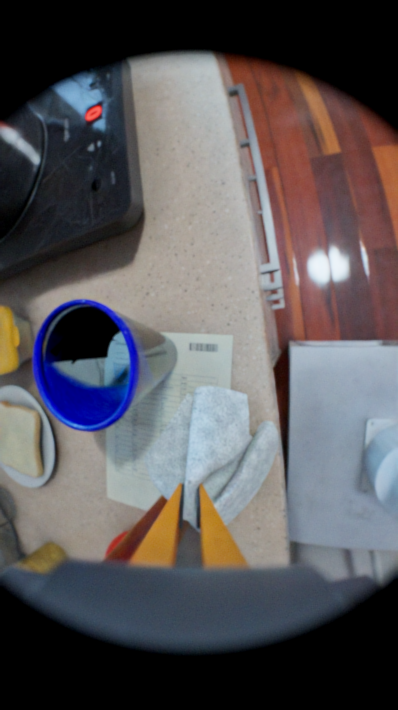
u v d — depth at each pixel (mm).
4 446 400
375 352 378
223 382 291
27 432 372
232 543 95
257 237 618
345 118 954
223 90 271
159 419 322
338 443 403
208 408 182
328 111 975
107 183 259
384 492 316
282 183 1075
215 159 280
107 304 340
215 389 194
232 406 190
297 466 427
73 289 359
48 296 377
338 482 405
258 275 276
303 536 428
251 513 288
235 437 178
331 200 1012
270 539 282
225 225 281
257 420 281
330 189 1010
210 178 283
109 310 178
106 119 256
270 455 209
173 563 91
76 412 212
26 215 303
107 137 256
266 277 764
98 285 343
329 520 411
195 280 296
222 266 285
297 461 427
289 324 1104
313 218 1043
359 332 1011
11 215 296
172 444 223
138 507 342
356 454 394
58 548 403
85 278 350
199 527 133
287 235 1084
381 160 925
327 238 1030
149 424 328
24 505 432
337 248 1019
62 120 279
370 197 958
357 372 389
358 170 963
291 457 430
